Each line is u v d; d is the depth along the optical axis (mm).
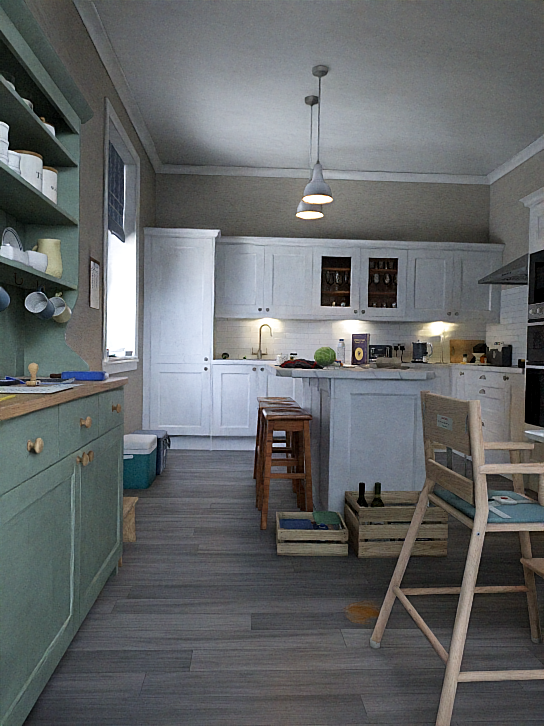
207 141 5218
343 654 1808
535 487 4022
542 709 1545
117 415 2293
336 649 1838
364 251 5738
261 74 3936
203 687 1618
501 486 4163
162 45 3583
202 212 5980
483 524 1400
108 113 3808
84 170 3305
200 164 5869
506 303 5698
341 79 3987
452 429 1531
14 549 1281
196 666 1725
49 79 1973
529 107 4383
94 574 1996
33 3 2476
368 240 5681
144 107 4508
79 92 2184
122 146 4417
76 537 1743
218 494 3786
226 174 5973
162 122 4799
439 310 5796
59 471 1569
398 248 5752
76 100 2210
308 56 3685
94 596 1974
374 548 2659
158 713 1499
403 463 3020
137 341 4951
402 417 3013
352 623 2016
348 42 3510
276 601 2182
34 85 2051
